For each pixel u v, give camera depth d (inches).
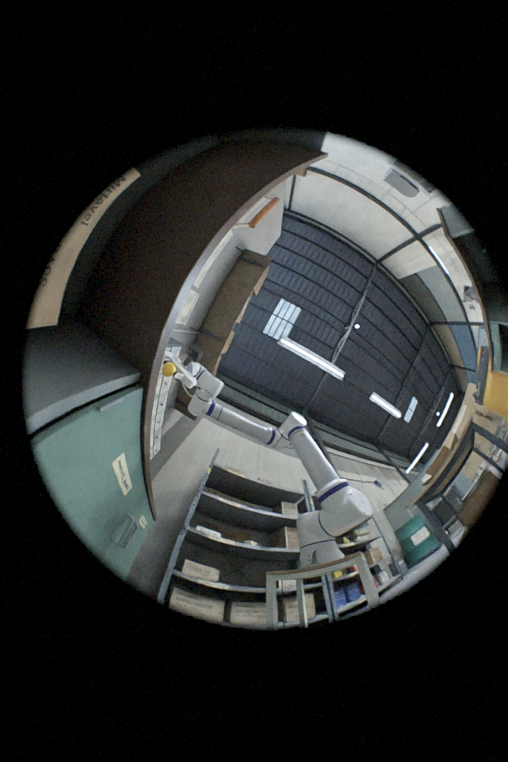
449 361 220.86
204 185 5.44
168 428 67.75
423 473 60.15
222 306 57.13
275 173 5.29
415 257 102.81
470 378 158.85
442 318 151.97
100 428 5.28
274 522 41.16
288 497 56.45
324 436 185.20
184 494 45.19
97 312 8.22
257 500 56.87
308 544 12.95
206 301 51.22
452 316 121.46
